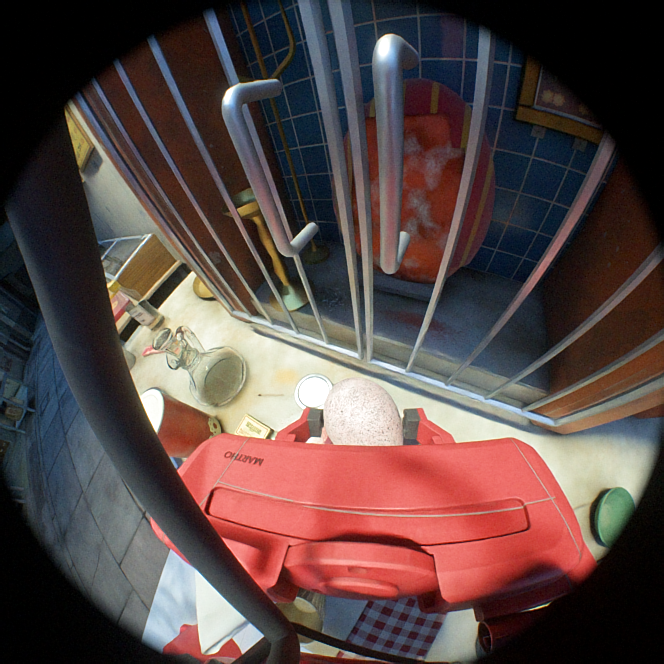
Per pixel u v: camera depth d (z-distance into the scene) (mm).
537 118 110
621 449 152
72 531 877
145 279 804
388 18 94
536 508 52
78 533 872
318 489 83
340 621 148
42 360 2623
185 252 245
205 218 169
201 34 109
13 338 2871
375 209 222
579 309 172
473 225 185
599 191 123
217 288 314
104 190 686
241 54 163
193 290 515
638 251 84
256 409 323
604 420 131
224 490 84
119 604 587
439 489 74
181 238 246
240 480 88
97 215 1011
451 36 90
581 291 171
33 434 1575
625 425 164
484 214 173
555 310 225
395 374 310
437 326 283
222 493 83
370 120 152
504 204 217
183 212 225
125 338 1574
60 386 1934
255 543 55
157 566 779
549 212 186
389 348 302
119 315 777
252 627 211
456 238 91
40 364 2562
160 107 136
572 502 151
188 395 361
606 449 164
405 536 60
